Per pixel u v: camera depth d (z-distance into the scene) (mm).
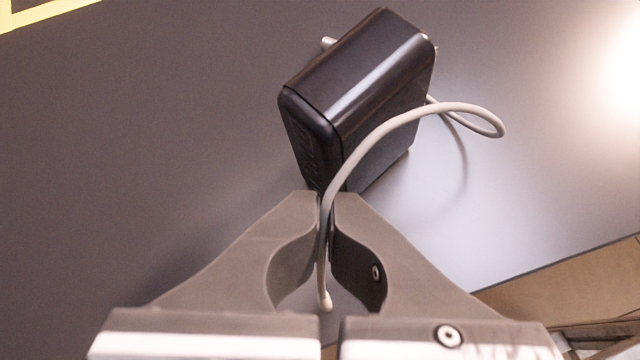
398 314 96
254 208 233
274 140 247
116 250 231
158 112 262
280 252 117
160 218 236
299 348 76
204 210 235
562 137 230
